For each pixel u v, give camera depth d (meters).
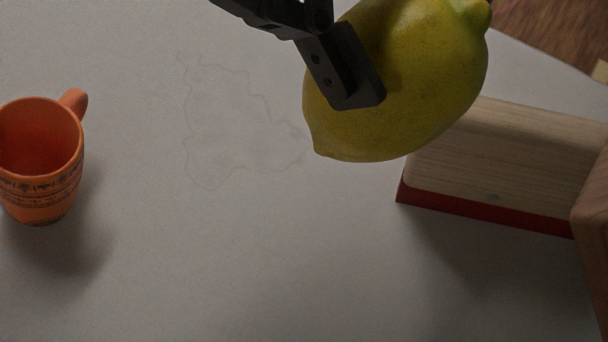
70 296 0.823
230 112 0.907
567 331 0.833
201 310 0.825
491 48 0.953
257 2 0.618
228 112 0.907
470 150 0.808
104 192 0.866
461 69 0.661
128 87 0.912
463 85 0.664
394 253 0.856
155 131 0.895
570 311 0.841
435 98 0.660
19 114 0.832
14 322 0.811
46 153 0.861
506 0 0.980
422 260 0.855
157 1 0.954
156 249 0.846
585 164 0.796
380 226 0.867
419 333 0.826
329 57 0.635
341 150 0.681
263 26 0.632
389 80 0.656
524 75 0.942
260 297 0.833
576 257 0.863
